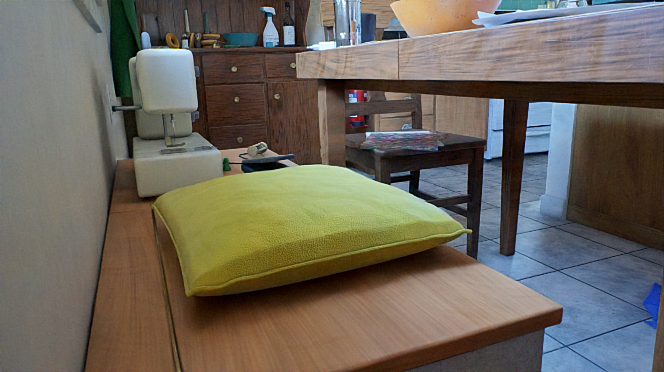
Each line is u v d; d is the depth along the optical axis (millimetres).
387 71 914
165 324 471
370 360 403
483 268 576
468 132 3332
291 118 2990
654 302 1374
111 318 486
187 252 504
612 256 1746
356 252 527
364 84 1262
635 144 1820
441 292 518
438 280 547
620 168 1889
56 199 401
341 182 648
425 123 3178
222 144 2857
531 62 585
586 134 2013
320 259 509
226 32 3123
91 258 571
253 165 1139
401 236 554
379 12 1810
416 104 1901
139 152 990
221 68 2759
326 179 661
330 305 498
